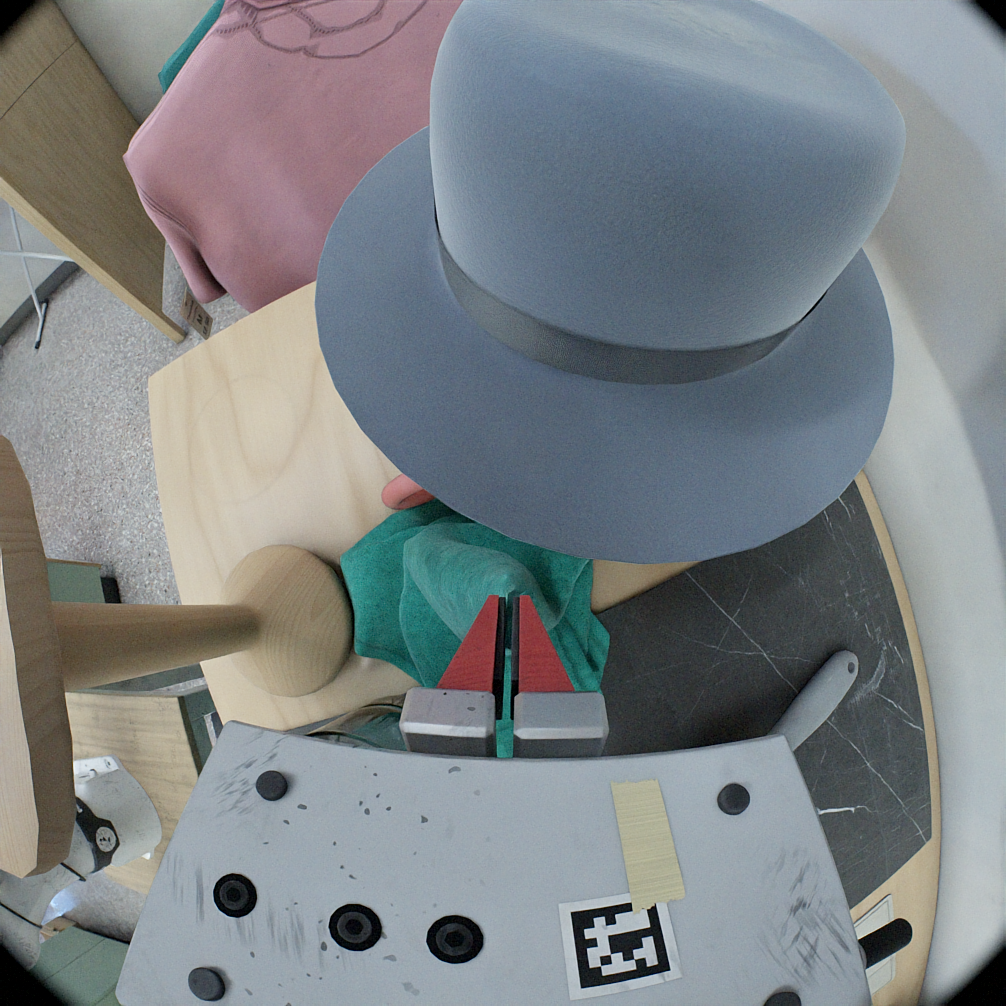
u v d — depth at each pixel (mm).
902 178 141
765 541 150
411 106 276
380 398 164
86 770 393
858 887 199
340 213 187
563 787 65
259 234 351
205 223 301
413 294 173
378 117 275
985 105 60
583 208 87
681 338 125
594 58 59
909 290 180
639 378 150
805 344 165
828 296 172
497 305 138
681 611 263
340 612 244
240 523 284
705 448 157
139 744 417
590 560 267
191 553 280
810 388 162
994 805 141
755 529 151
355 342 170
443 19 201
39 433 1264
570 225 93
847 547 267
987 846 133
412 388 165
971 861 146
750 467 156
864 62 109
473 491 156
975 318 140
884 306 173
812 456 156
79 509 1183
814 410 160
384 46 210
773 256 88
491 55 66
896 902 186
